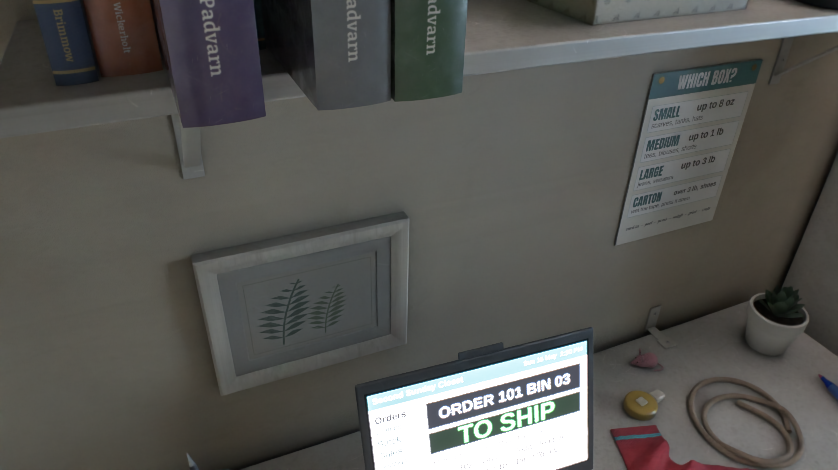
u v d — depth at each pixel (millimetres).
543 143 825
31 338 669
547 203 885
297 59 378
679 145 932
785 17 585
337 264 772
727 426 964
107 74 399
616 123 861
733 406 998
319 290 782
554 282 980
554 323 1034
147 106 386
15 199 590
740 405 995
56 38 370
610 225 965
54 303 659
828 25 607
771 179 1081
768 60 923
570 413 827
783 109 997
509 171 826
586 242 962
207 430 841
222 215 689
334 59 343
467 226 845
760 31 572
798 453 911
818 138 1078
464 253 868
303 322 798
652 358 1058
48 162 586
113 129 595
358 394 717
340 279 786
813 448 929
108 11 380
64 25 368
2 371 674
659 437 938
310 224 741
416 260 839
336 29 335
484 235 866
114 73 400
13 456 735
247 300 745
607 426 961
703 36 546
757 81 937
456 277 886
